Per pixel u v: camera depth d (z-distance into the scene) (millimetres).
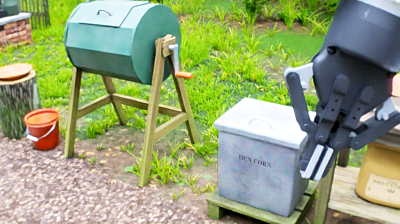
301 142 1805
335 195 1817
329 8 6680
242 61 4471
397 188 1645
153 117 2336
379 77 352
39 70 4457
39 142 2780
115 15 2246
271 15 6344
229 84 3951
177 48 2296
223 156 1998
